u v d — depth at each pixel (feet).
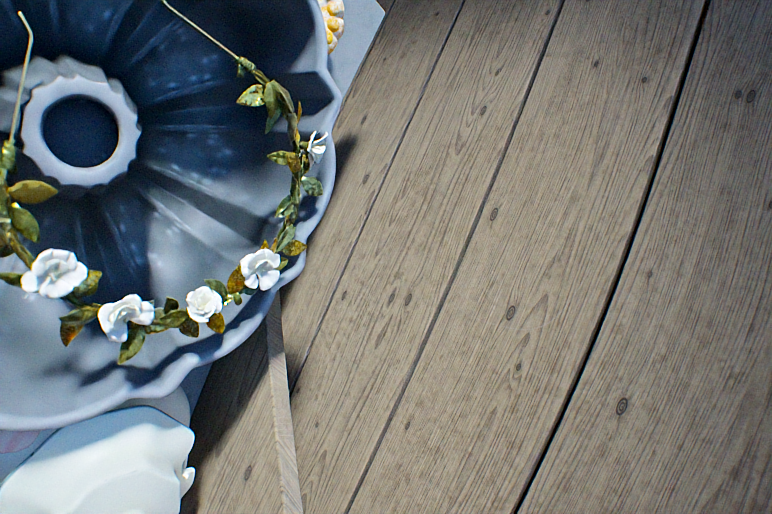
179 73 0.791
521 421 0.876
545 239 0.975
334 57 1.063
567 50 1.090
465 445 0.935
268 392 0.877
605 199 0.911
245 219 0.860
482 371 0.970
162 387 0.637
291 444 0.842
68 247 0.722
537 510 0.792
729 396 0.658
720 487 0.626
